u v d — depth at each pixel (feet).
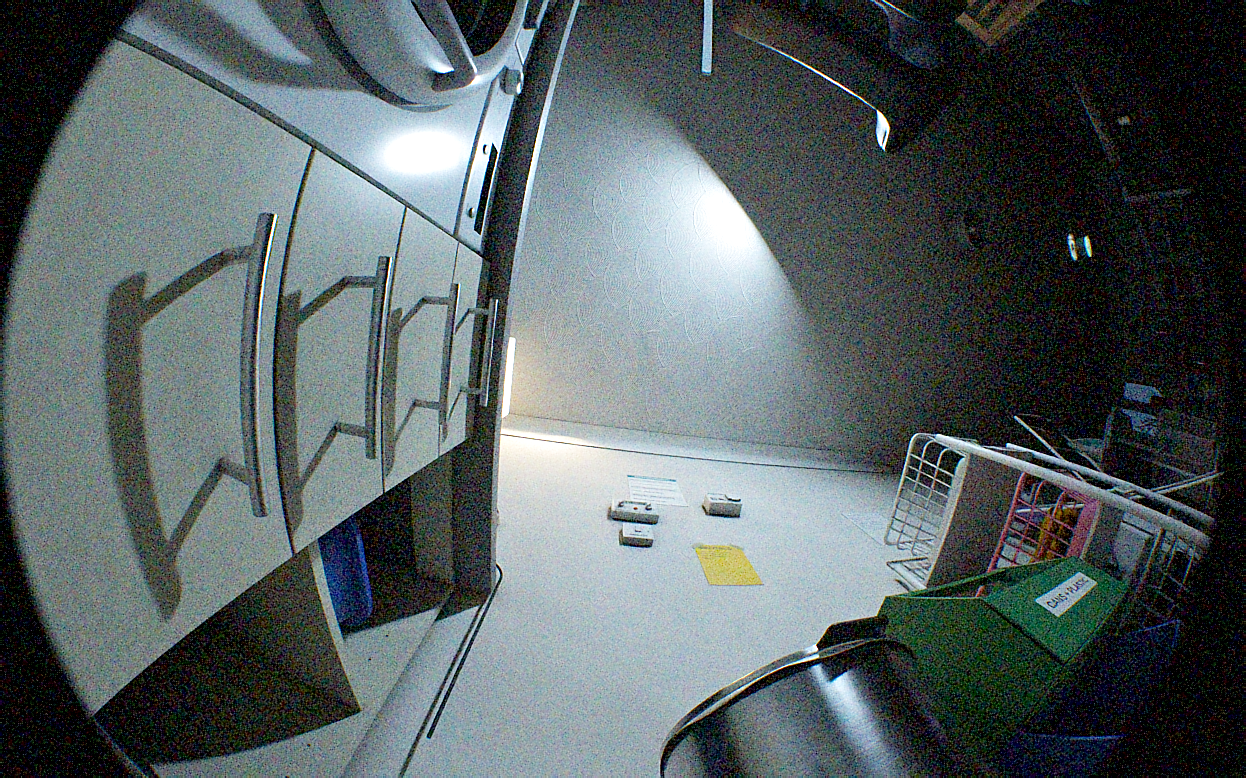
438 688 1.371
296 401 0.678
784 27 1.401
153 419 0.280
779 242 6.385
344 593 1.291
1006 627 0.577
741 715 0.691
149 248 0.221
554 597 2.365
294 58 0.361
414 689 1.313
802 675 0.713
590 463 5.587
